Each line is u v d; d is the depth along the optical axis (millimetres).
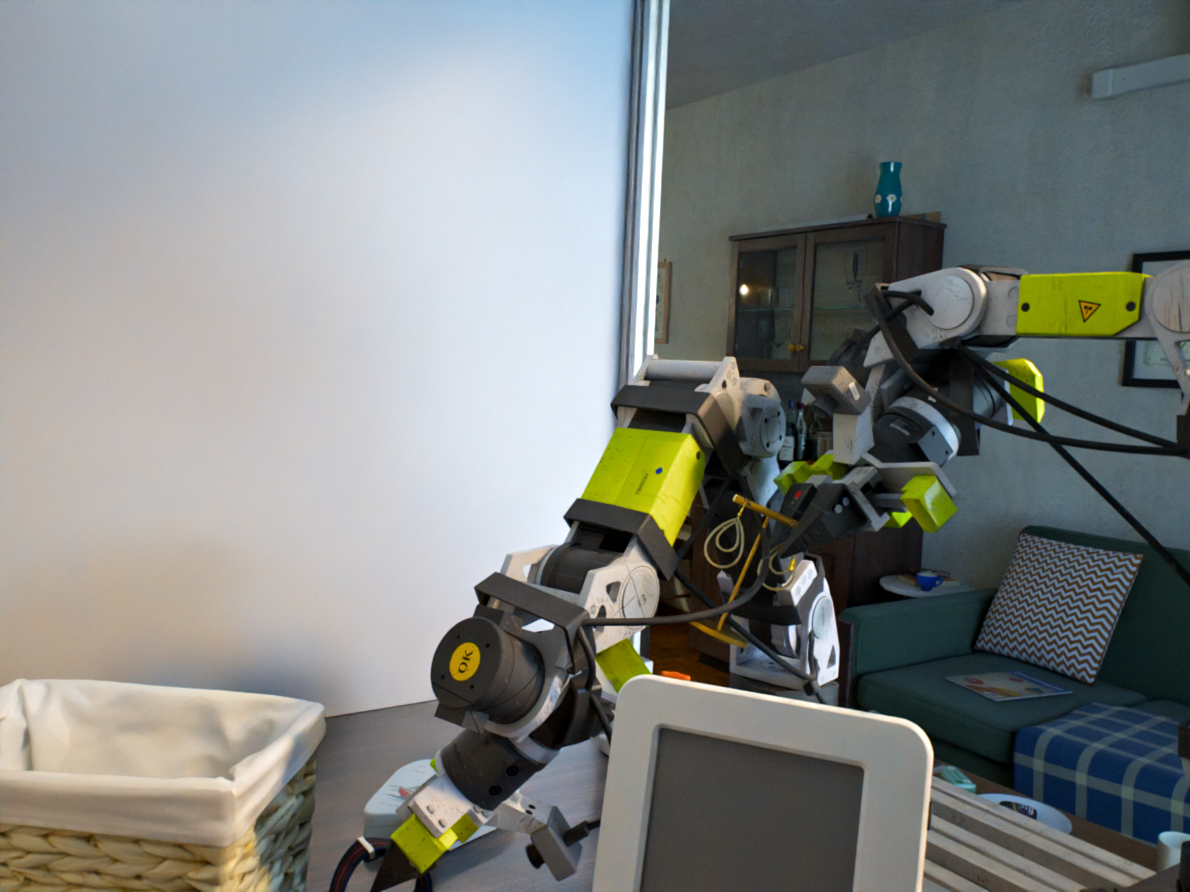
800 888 476
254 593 1032
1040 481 3520
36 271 899
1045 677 3032
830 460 731
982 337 704
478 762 650
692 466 724
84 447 933
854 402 695
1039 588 3131
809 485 720
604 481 729
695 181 5063
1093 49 3342
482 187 1129
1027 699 2821
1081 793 2413
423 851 608
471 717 604
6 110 875
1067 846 774
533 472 1200
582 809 890
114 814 577
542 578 693
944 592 3537
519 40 1138
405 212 1082
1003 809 830
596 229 1217
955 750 2763
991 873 726
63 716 725
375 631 1109
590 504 719
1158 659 2980
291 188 1014
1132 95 3237
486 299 1145
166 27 938
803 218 4447
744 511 826
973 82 3723
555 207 1183
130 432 953
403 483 1110
